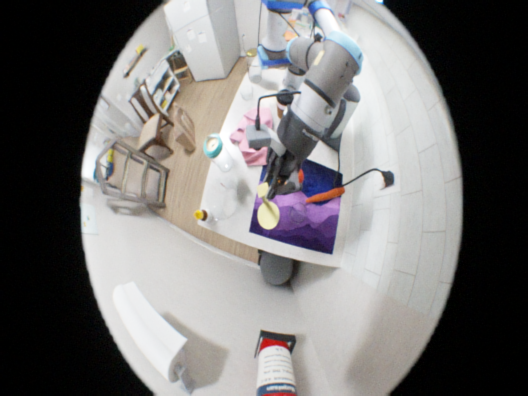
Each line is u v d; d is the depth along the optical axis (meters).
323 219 0.420
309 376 0.216
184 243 1.001
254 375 0.212
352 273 0.326
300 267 0.900
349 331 0.233
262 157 0.418
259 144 0.175
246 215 0.416
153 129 0.915
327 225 0.418
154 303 0.258
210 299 0.517
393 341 0.072
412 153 0.138
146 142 0.914
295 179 0.207
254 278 0.955
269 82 0.475
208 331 0.325
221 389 0.123
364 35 0.201
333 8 0.422
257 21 0.928
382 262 0.211
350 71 0.096
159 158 1.355
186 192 1.320
